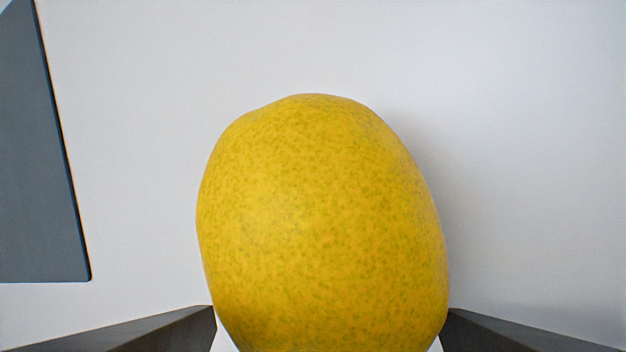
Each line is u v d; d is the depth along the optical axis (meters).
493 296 0.118
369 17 0.129
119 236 0.236
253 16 0.156
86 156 0.247
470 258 0.120
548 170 0.105
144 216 0.218
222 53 0.168
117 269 0.243
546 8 0.101
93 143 0.240
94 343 0.061
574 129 0.101
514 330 0.074
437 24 0.117
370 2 0.128
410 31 0.122
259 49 0.157
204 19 0.172
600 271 0.102
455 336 0.095
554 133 0.104
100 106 0.230
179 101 0.189
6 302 0.367
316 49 0.142
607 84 0.096
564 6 0.099
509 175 0.111
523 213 0.110
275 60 0.153
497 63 0.109
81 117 0.244
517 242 0.112
